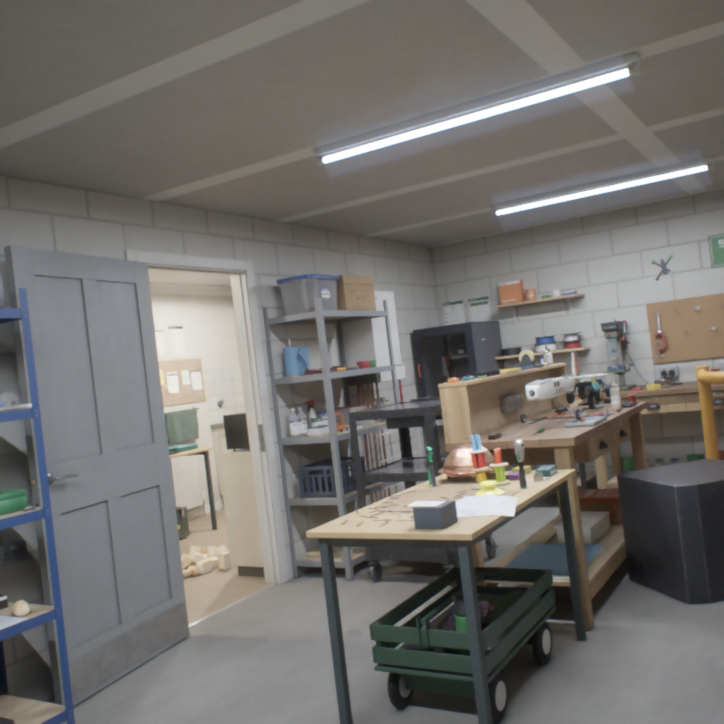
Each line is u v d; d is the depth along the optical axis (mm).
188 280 7792
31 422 3345
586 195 5363
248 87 2856
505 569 3475
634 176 5169
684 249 6314
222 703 3249
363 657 3576
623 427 4536
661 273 6408
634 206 6484
